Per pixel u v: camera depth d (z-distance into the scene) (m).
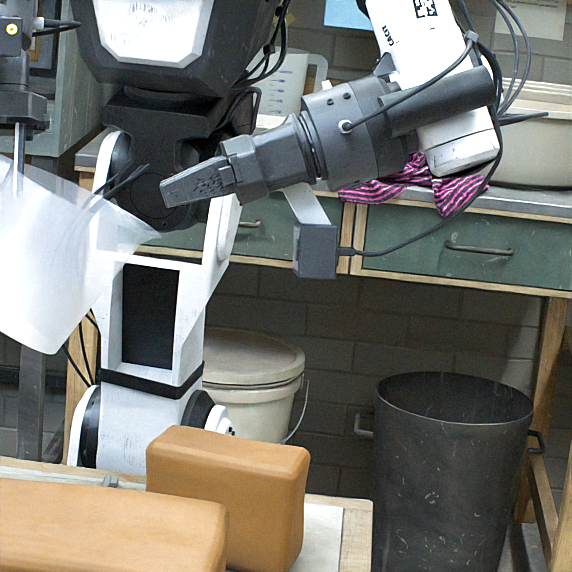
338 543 1.444
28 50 3.080
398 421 2.834
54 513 1.108
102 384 1.895
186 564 1.049
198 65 1.715
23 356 2.672
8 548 1.040
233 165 1.258
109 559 1.043
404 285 3.355
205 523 1.123
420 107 1.259
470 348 3.381
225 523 1.142
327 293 3.372
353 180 1.308
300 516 1.375
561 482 3.447
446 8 1.604
